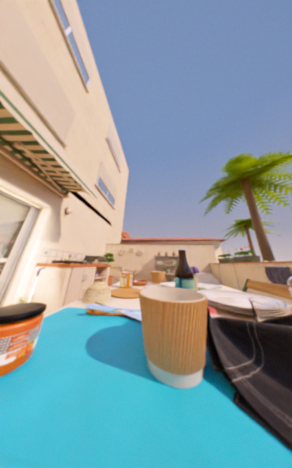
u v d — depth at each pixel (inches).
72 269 72.02
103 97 166.02
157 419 4.03
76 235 108.81
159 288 9.32
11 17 60.14
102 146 161.94
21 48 64.40
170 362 5.27
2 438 3.51
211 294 18.87
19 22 63.54
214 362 5.88
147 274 149.18
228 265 106.56
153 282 32.05
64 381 5.23
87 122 127.30
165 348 5.42
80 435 3.61
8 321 5.79
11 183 60.59
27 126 39.69
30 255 69.40
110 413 4.16
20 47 63.93
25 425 3.80
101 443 3.46
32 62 70.19
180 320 5.55
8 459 3.14
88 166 128.59
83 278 82.36
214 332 7.40
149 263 153.83
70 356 6.64
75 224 107.58
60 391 4.82
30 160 64.66
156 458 3.22
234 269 98.25
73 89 106.21
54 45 86.71
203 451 3.36
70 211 96.52
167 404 4.47
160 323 5.74
